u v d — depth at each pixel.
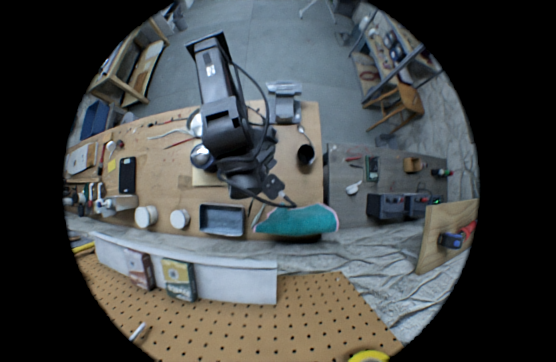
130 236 0.547
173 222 0.616
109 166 0.665
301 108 0.668
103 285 0.170
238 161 0.221
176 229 0.668
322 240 0.658
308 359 0.115
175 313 0.181
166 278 0.216
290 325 0.184
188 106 1.568
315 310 0.215
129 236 0.544
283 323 0.189
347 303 0.219
